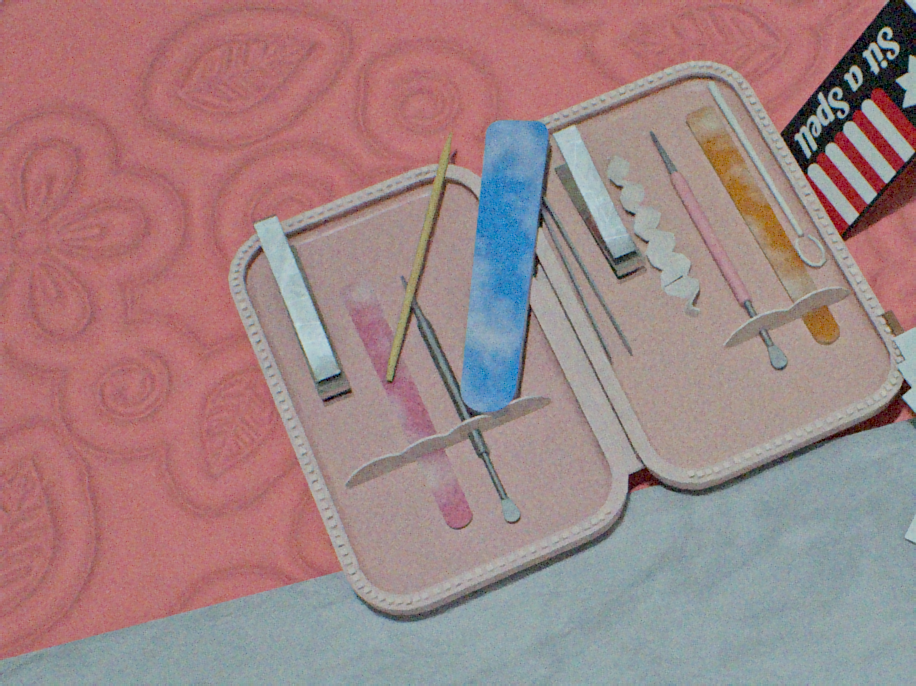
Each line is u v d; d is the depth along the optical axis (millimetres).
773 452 631
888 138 671
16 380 671
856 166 681
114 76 720
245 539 650
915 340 643
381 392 657
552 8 730
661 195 689
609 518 623
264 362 655
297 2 732
